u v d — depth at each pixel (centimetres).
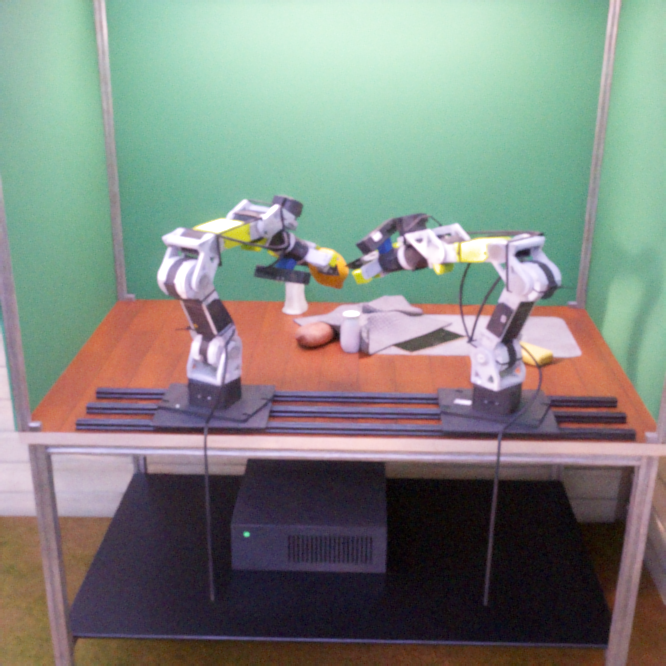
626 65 228.2
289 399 206.1
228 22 239.6
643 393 208.0
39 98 199.5
